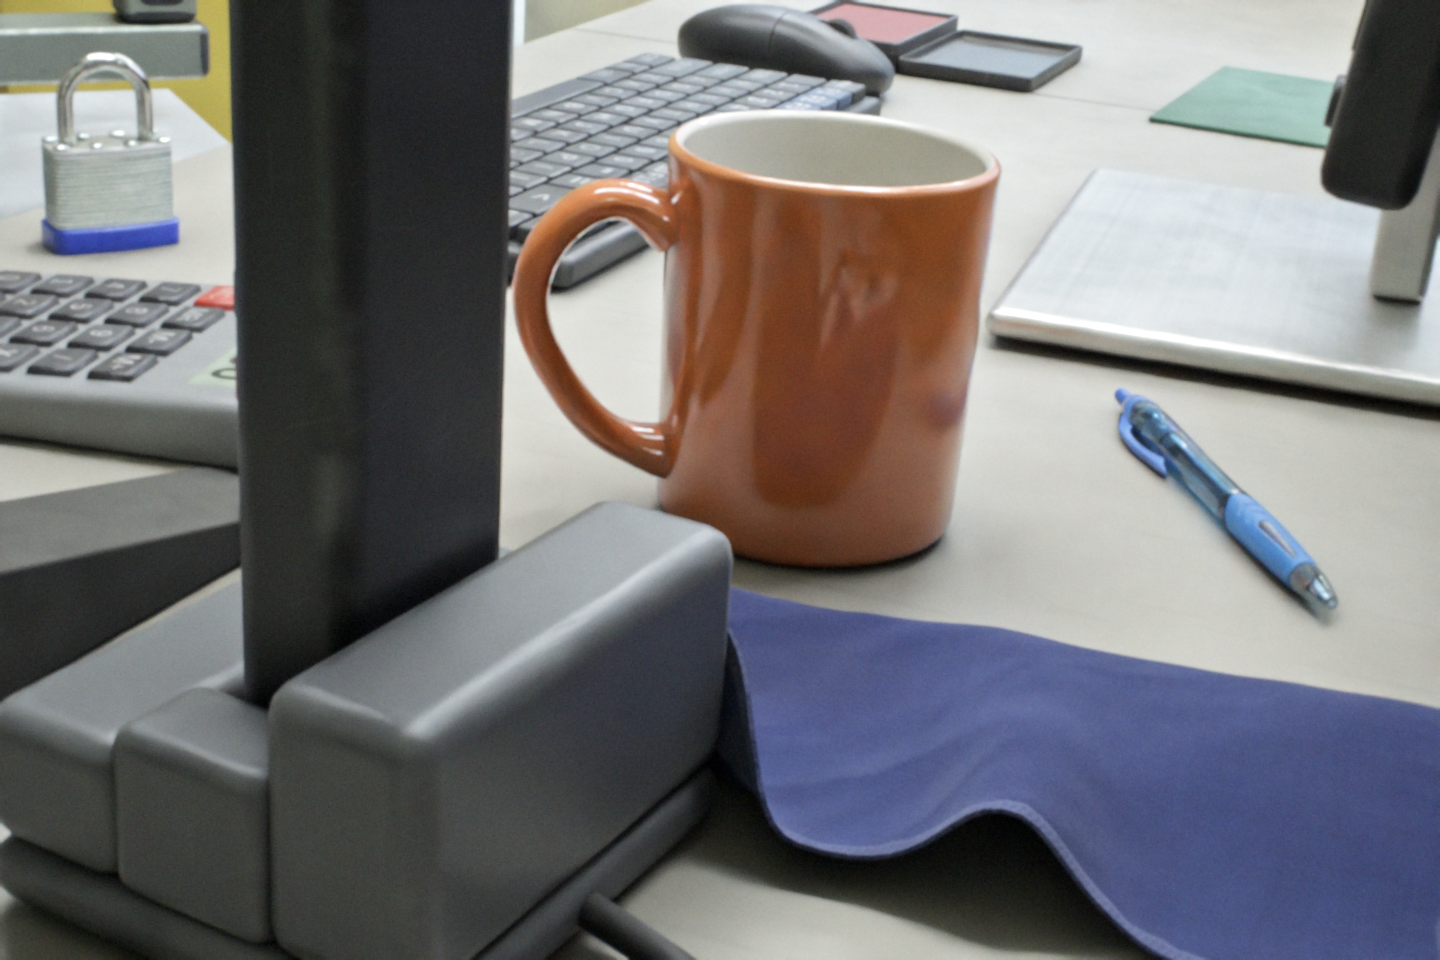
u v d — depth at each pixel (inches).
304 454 12.50
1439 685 18.37
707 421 19.42
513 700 12.29
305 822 12.08
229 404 20.74
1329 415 24.80
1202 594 19.82
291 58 11.63
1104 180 32.86
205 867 12.64
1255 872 14.93
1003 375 25.35
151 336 22.35
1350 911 14.64
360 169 11.90
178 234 28.04
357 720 11.75
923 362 19.04
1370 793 15.42
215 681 13.77
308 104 11.69
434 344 12.95
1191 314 26.49
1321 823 15.21
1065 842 14.23
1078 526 21.15
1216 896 14.72
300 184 11.88
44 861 13.53
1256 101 41.59
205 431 20.84
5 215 36.97
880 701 16.71
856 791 15.34
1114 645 18.67
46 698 13.37
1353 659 18.74
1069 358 26.13
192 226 28.89
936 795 14.92
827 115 20.91
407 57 12.01
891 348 18.80
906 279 18.57
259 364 12.46
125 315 23.03
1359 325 26.54
